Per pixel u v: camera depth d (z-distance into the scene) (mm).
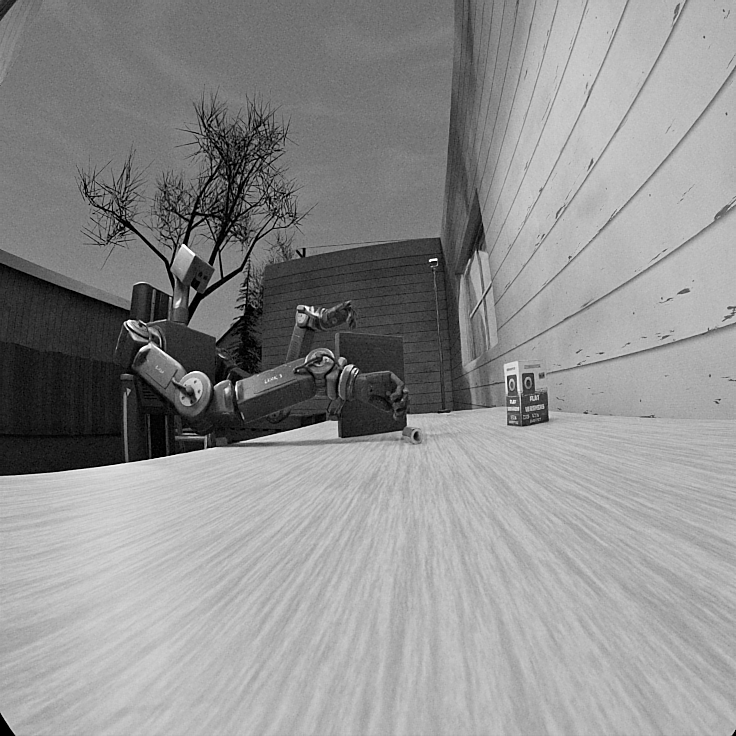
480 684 50
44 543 60
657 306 363
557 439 352
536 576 92
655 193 313
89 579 62
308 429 849
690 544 54
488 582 98
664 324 345
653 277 366
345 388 558
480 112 1367
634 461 177
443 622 80
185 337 739
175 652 52
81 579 58
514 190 1108
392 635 77
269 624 79
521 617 72
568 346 786
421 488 243
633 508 109
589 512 129
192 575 98
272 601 93
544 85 625
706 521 57
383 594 101
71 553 69
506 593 88
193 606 78
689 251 252
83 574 62
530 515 151
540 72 620
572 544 105
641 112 280
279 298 5018
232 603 87
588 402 666
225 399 508
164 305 829
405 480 273
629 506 114
